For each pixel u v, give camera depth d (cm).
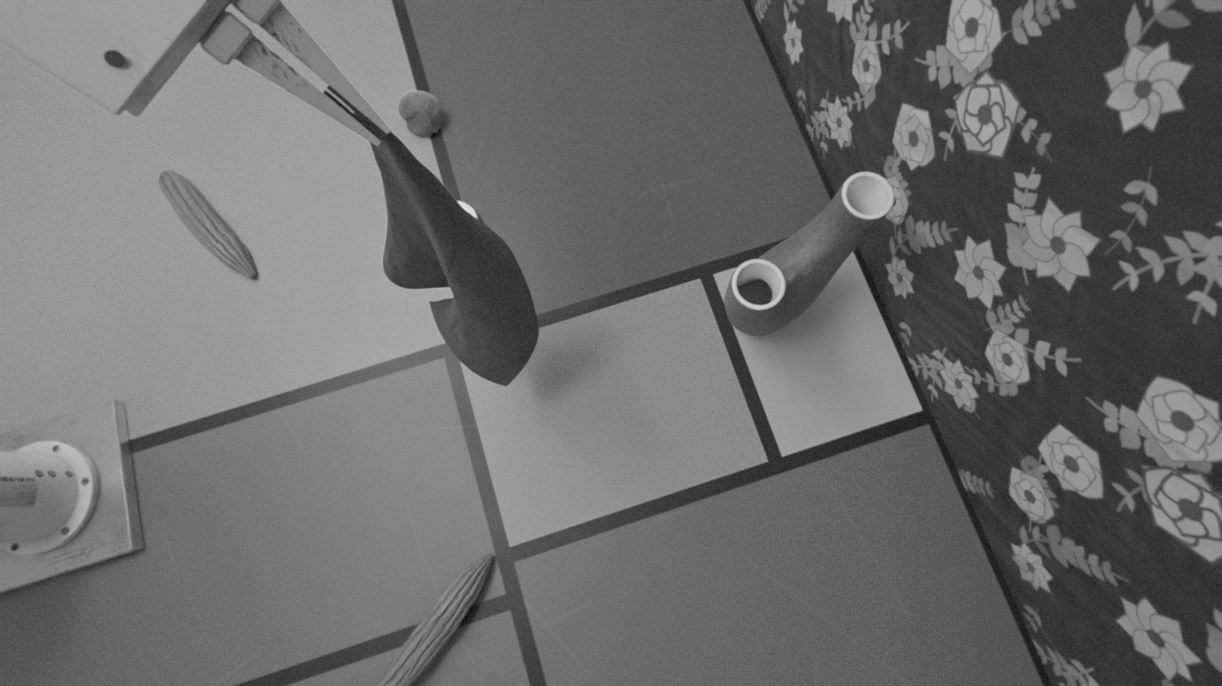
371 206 78.8
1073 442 51.8
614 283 76.2
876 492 70.2
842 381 73.1
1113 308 44.1
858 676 65.8
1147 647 50.8
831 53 69.6
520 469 71.0
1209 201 35.7
